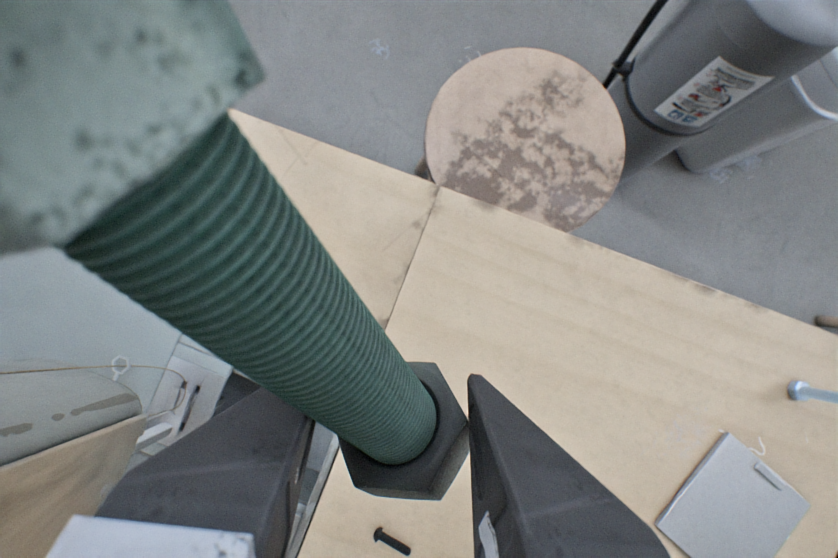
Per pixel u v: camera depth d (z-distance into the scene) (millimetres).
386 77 1106
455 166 564
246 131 298
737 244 1061
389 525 270
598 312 285
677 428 277
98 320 283
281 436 78
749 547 265
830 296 1047
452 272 288
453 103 573
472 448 102
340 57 1112
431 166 564
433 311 285
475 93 575
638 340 283
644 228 1065
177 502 61
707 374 281
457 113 572
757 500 268
